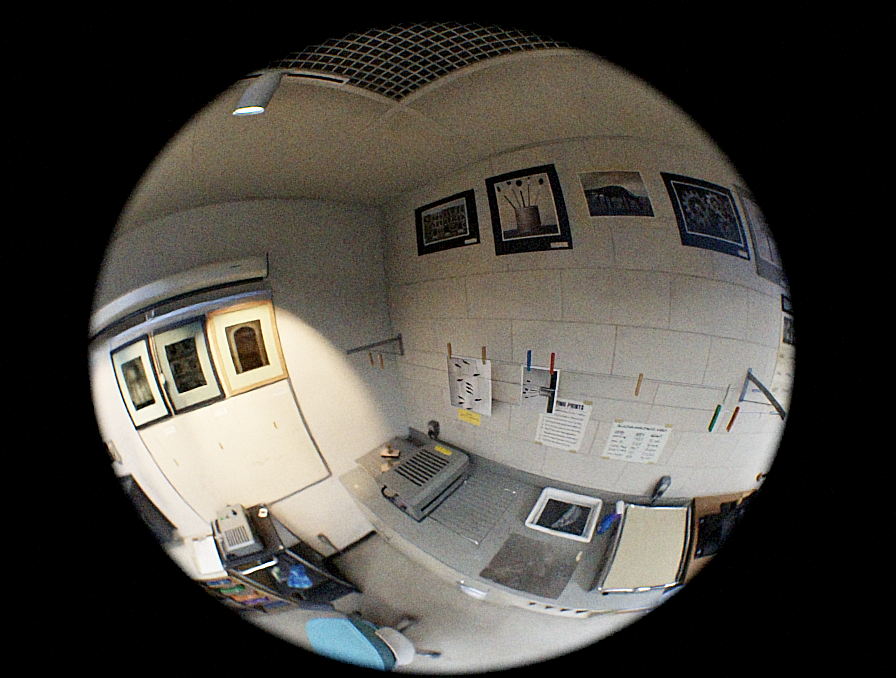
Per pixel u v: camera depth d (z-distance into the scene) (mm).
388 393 1375
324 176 628
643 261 459
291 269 831
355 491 985
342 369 1115
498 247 777
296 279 861
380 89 208
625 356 585
